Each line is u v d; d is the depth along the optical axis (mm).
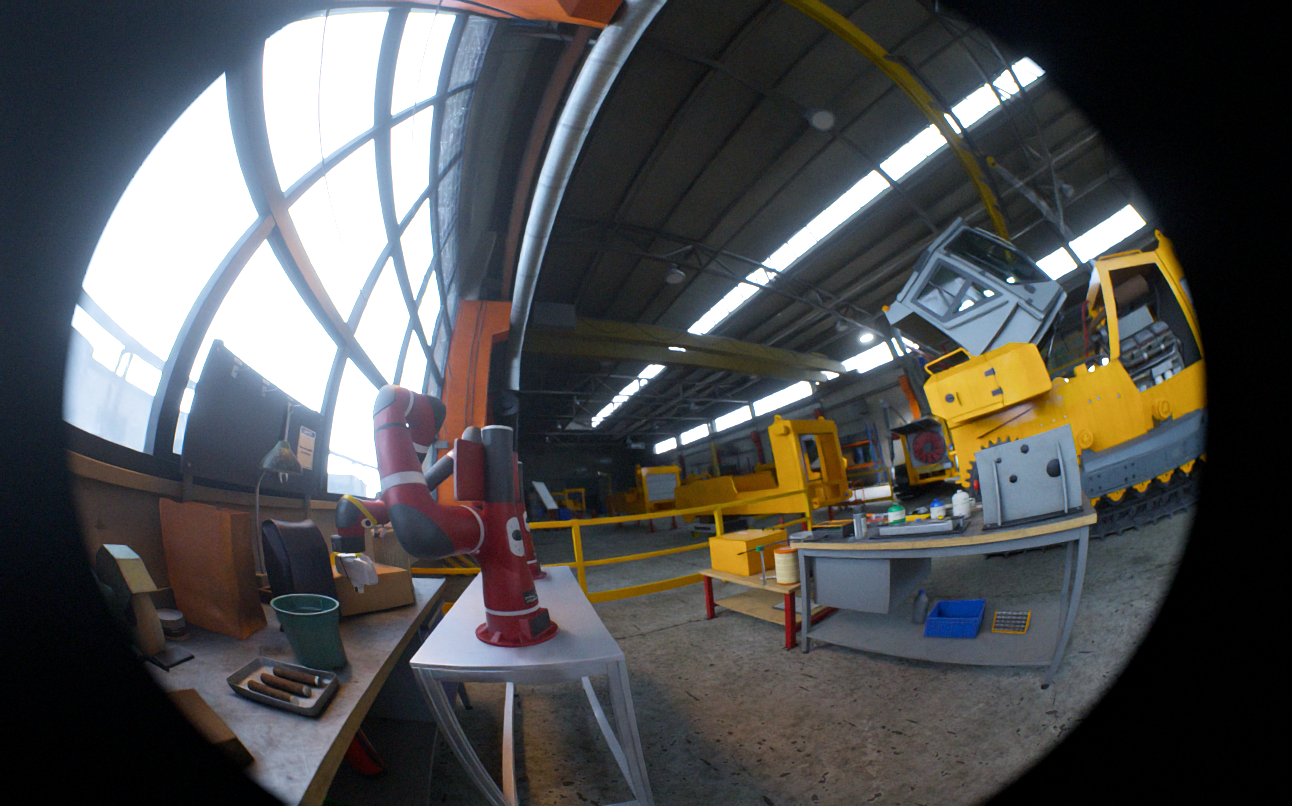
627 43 1002
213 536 235
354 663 315
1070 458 404
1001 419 1818
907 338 7403
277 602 278
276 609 242
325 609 376
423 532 510
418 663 373
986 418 1983
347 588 586
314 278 921
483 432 752
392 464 554
